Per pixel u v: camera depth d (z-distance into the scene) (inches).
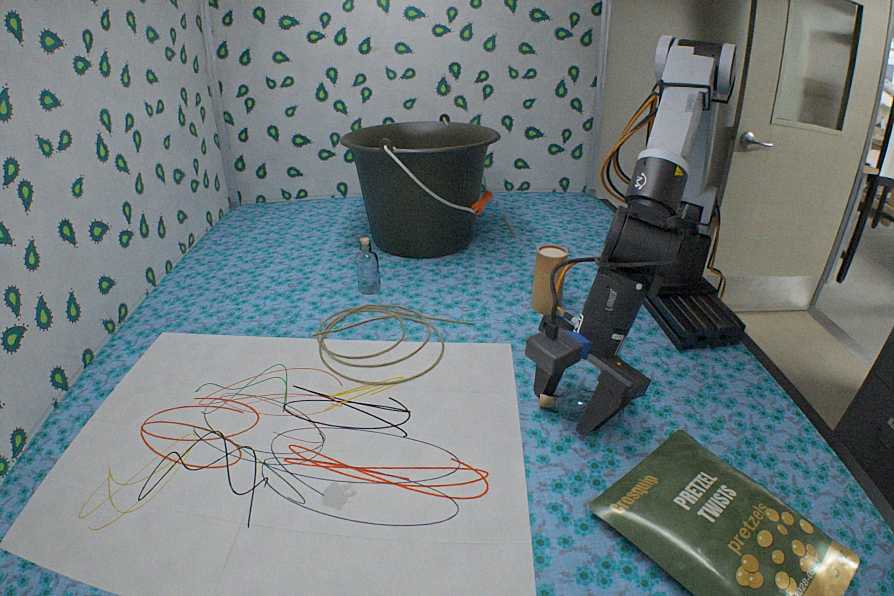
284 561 14.71
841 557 11.91
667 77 17.28
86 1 21.16
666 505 14.68
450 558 15.02
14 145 17.54
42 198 20.15
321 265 35.26
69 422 19.91
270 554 14.92
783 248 83.36
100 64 23.98
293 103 43.96
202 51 38.92
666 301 27.01
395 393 22.73
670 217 16.05
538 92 44.77
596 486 17.52
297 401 22.15
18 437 17.59
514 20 40.68
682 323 24.87
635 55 69.68
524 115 46.07
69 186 22.45
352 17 39.76
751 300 90.40
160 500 16.52
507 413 21.40
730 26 65.95
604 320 17.74
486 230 40.84
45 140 19.92
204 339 26.71
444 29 40.96
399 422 21.00
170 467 18.09
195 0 35.94
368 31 40.63
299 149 46.66
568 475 18.10
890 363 48.84
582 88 44.61
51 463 17.43
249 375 23.83
